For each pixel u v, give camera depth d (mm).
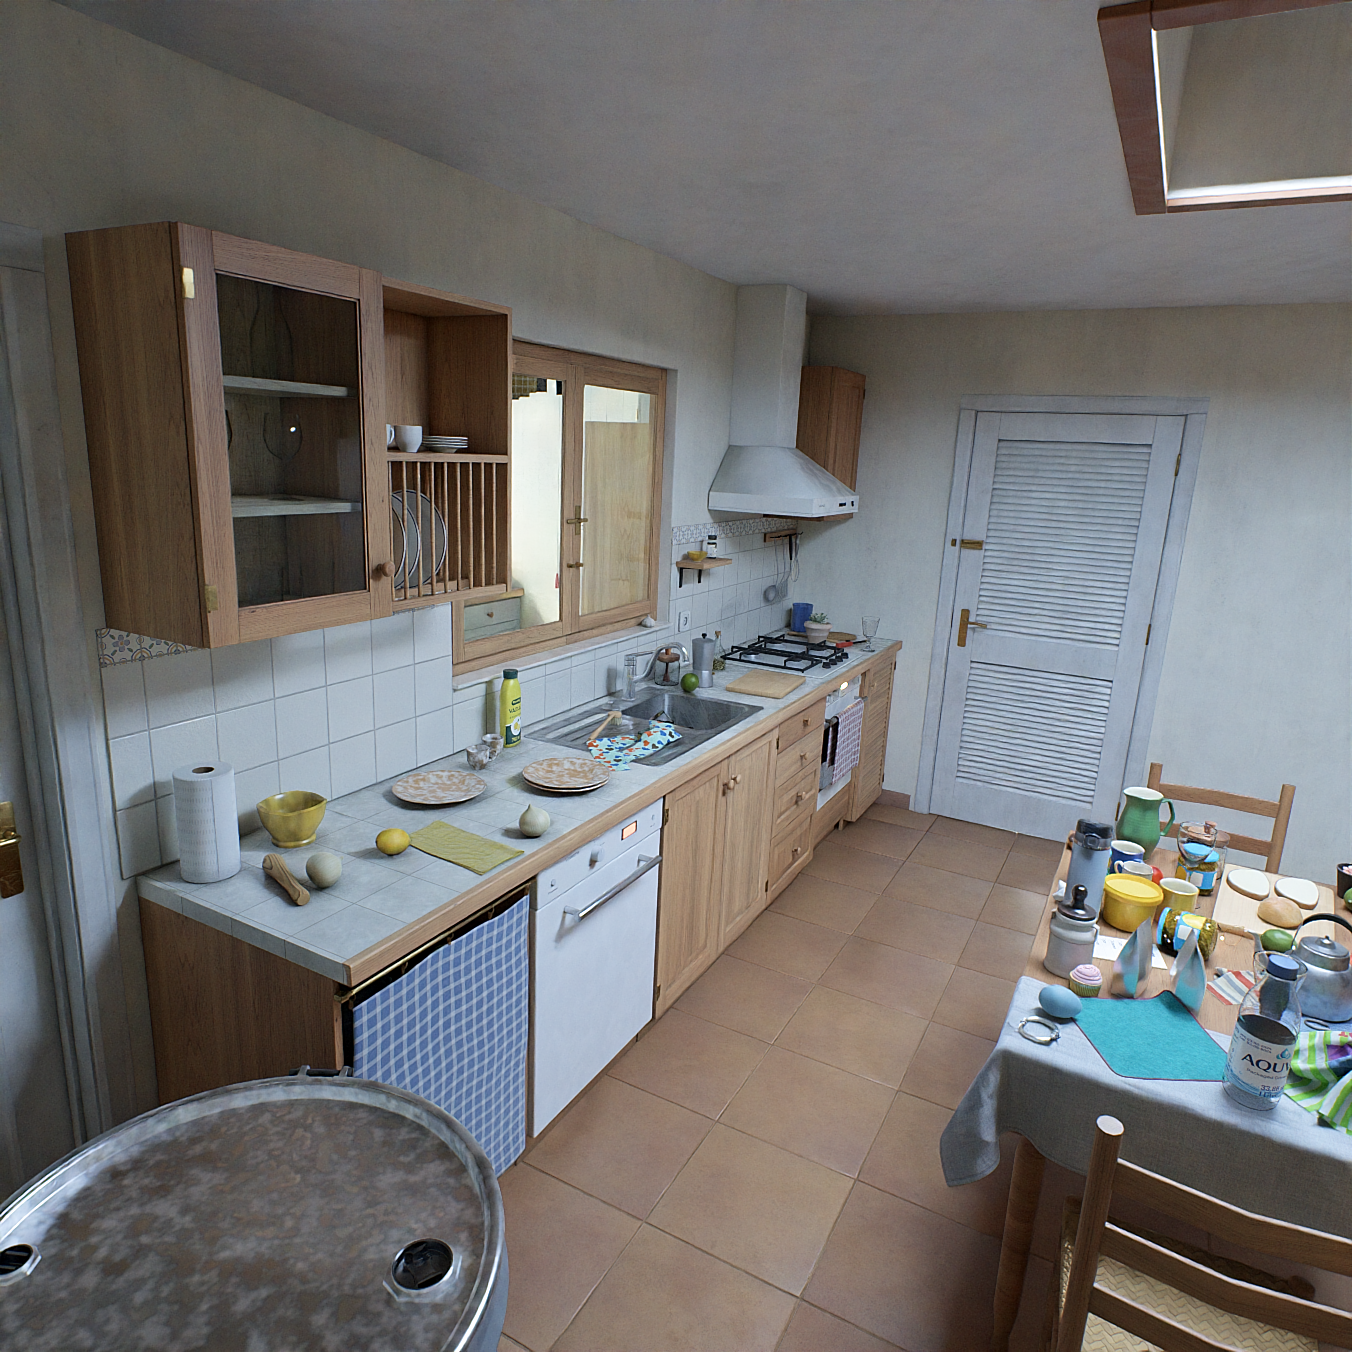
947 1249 2166
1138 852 2384
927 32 1498
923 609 4636
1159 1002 1843
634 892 2578
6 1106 1828
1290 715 3961
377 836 2016
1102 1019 1785
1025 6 1399
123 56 1638
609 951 2502
